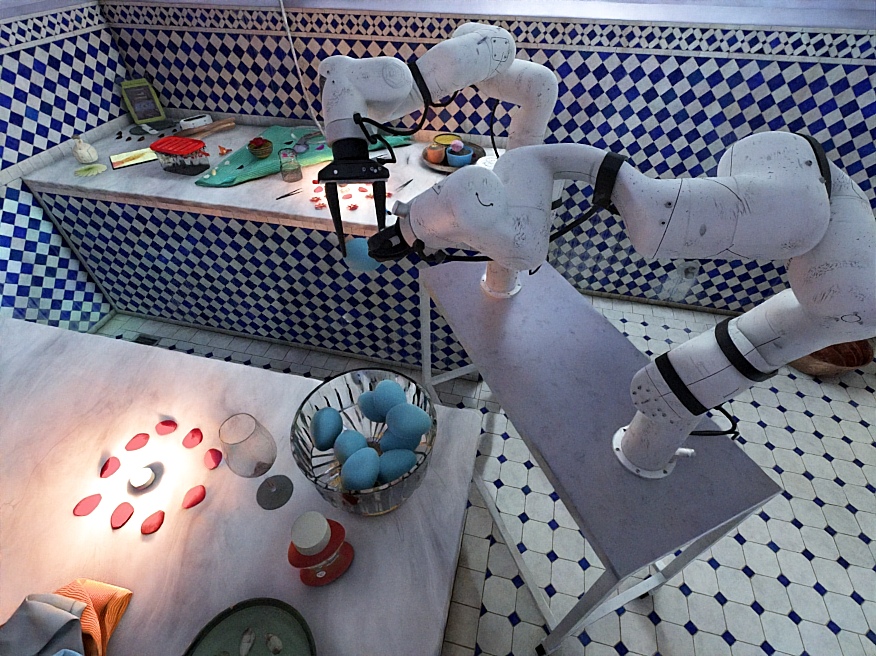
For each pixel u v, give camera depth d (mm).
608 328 1191
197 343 2219
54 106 1914
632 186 446
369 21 1811
